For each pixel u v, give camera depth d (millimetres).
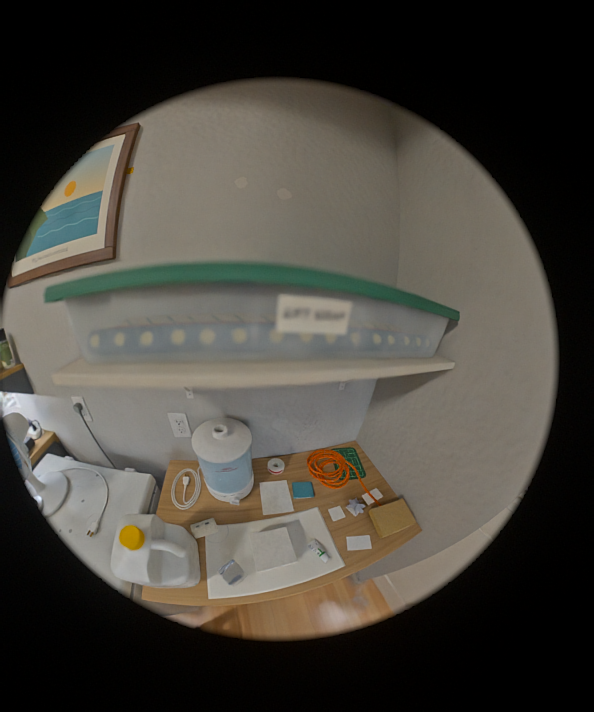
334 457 665
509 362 192
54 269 244
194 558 248
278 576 258
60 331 325
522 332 159
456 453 301
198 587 200
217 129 236
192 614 295
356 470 601
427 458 392
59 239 222
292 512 453
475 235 218
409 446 473
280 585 234
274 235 404
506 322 195
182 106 165
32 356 300
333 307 236
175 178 280
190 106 172
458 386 327
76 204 202
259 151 293
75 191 182
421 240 386
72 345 354
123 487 376
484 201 158
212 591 199
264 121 245
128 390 459
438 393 389
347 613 332
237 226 376
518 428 155
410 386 498
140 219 301
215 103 184
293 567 282
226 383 214
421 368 296
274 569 276
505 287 183
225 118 221
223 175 308
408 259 456
